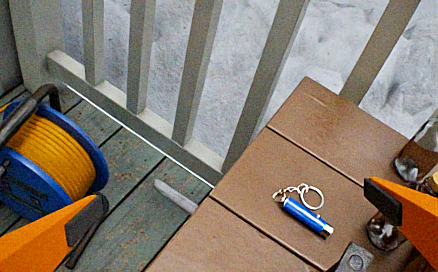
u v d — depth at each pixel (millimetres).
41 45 928
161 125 886
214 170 843
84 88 946
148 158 1016
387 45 475
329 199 402
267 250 356
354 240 377
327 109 481
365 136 465
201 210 370
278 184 402
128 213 914
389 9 446
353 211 397
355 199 407
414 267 330
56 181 678
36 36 896
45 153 678
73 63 956
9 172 676
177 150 876
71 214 125
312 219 370
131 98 862
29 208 762
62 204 676
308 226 378
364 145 456
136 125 911
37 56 938
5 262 84
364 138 463
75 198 725
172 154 897
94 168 766
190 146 865
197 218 365
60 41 980
